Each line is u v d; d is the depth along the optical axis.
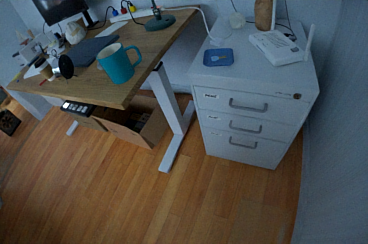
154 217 0.932
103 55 0.456
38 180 1.308
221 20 0.757
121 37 0.716
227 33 0.666
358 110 0.398
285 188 0.838
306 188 0.726
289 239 0.679
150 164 1.148
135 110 1.467
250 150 0.813
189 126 1.252
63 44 0.881
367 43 0.327
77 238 0.932
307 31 0.662
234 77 0.499
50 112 1.909
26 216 1.103
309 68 0.449
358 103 0.401
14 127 1.964
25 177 1.374
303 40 0.537
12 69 1.410
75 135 1.515
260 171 0.937
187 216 0.896
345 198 0.378
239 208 0.851
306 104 0.454
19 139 1.801
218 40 0.615
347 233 0.301
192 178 1.022
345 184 0.402
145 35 0.654
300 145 0.950
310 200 0.650
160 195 1.005
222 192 0.928
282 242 0.682
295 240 0.621
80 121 1.464
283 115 0.535
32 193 1.236
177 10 0.762
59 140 1.541
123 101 0.435
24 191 1.272
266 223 0.764
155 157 1.170
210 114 0.702
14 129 1.952
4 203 1.242
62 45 0.879
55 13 0.885
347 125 0.465
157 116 1.125
